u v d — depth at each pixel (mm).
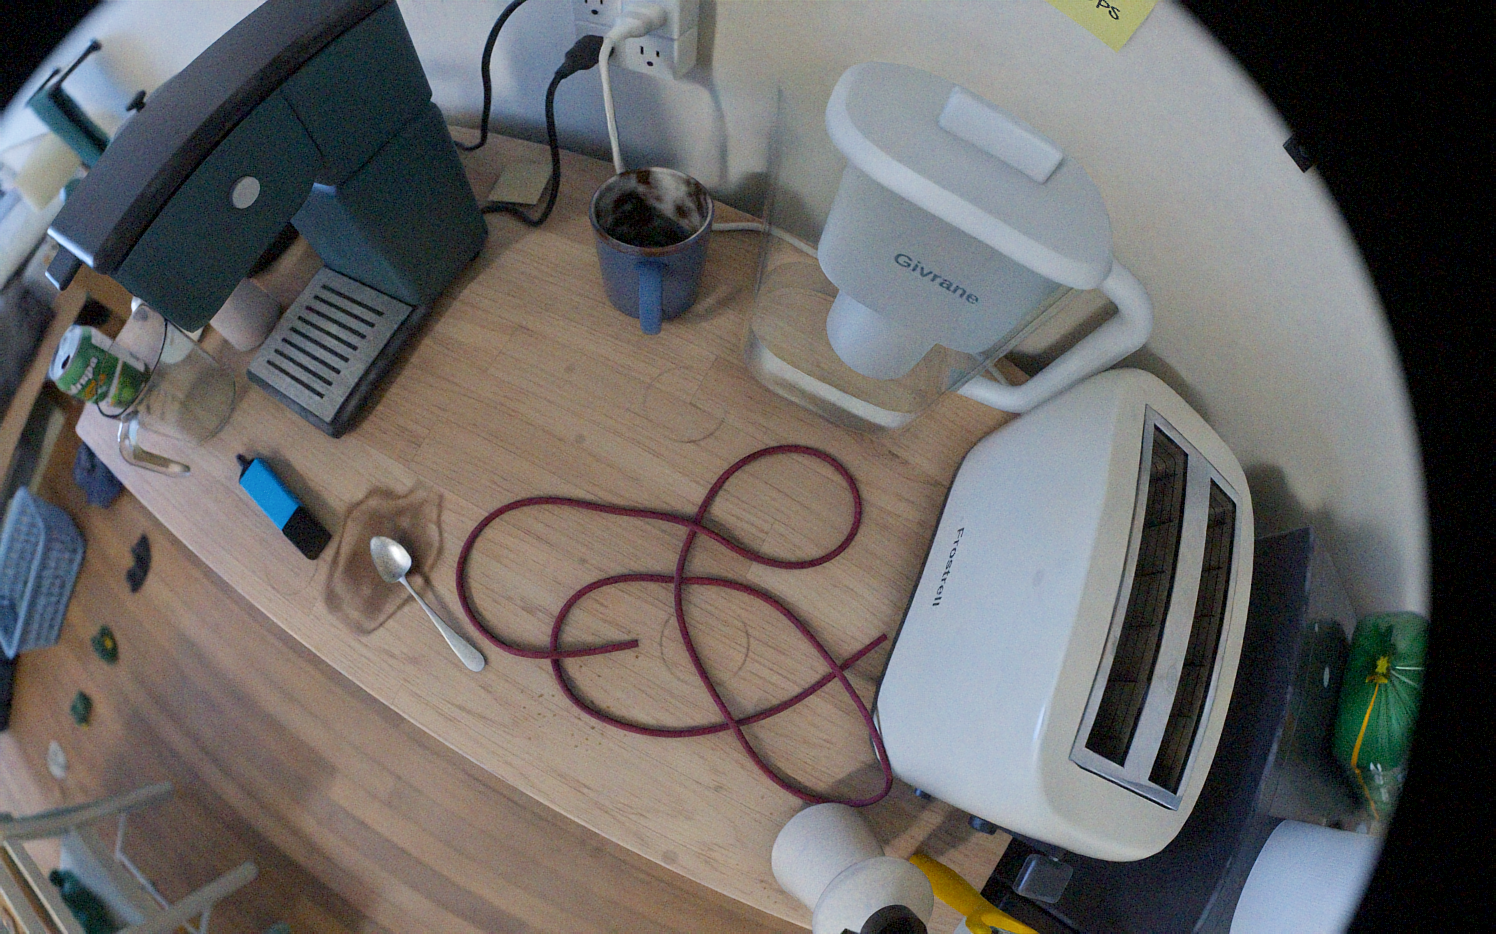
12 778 1273
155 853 1246
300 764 1273
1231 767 204
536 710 390
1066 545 219
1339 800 158
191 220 176
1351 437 169
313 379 391
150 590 1332
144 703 1297
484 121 352
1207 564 222
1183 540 202
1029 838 245
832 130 172
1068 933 268
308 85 176
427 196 320
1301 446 236
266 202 212
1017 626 236
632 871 1235
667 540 400
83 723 1265
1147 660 204
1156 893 214
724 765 384
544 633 395
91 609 1333
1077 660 199
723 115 372
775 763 383
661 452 406
